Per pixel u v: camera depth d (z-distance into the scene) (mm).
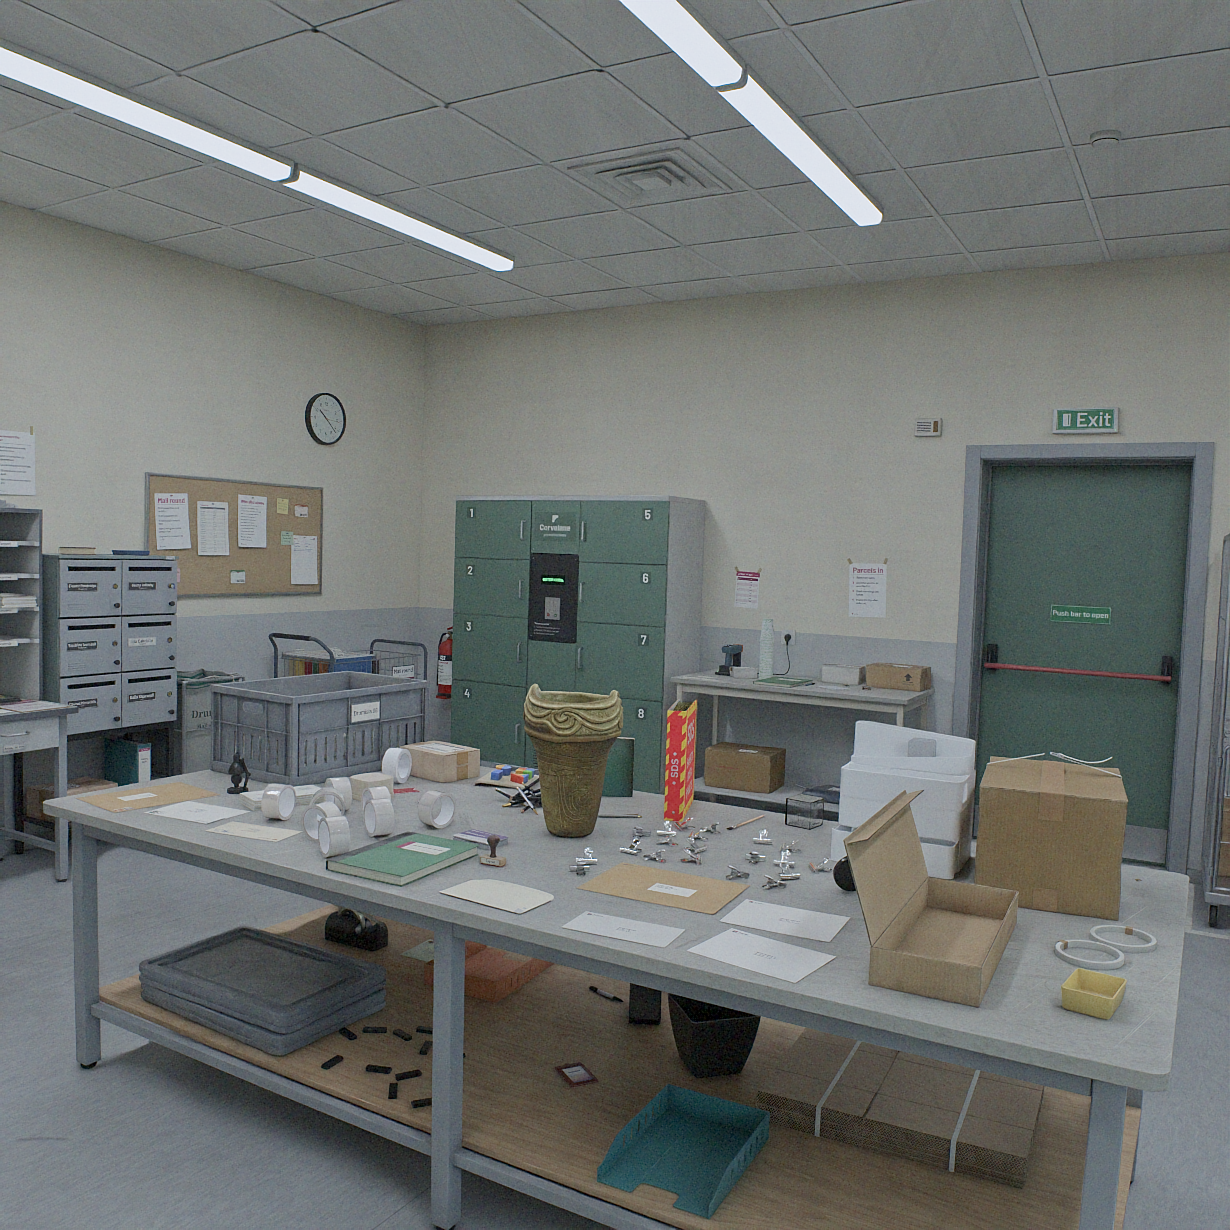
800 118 3642
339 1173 2522
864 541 5873
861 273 5625
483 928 2136
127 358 5373
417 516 7414
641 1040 2844
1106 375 5221
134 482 5456
